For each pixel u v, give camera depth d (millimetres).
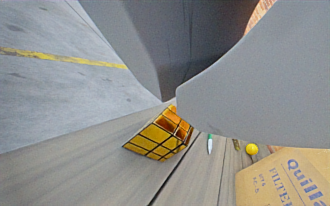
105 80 876
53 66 653
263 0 2183
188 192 153
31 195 65
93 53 918
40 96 547
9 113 450
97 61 908
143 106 1048
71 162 84
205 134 287
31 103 511
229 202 215
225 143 367
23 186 65
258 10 2239
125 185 103
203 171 203
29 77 550
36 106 519
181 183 152
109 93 846
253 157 583
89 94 731
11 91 483
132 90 1044
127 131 131
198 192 167
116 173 102
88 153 94
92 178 89
